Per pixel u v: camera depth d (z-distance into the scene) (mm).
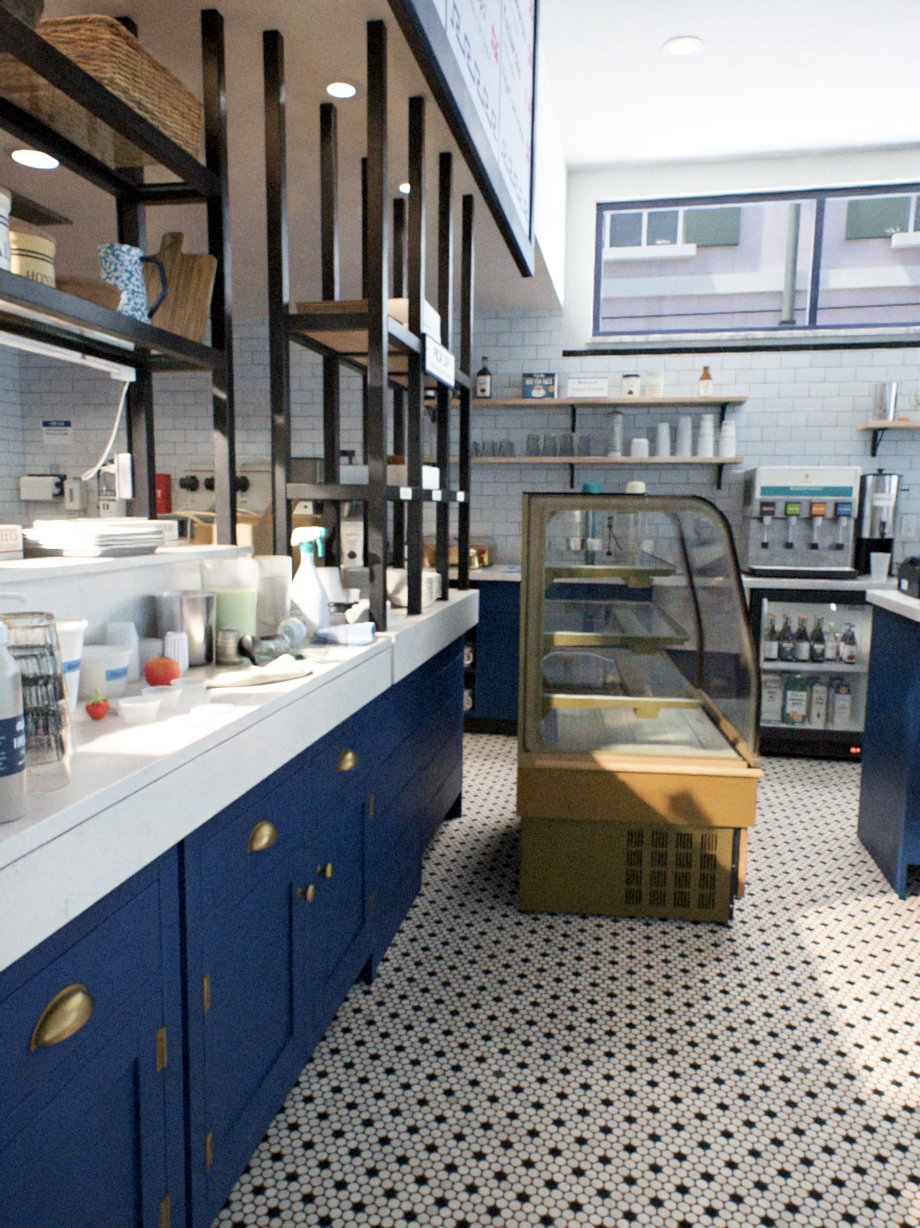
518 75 2481
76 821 966
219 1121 1439
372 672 2063
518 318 5069
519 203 2597
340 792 1978
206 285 2067
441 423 2930
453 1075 1940
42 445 5759
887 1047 2070
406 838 2636
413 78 2344
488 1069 1961
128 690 1537
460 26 1719
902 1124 1816
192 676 1666
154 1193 1246
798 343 4797
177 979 1282
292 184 3127
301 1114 1814
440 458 2945
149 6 2033
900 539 4820
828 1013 2201
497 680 4673
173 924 1263
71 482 5647
